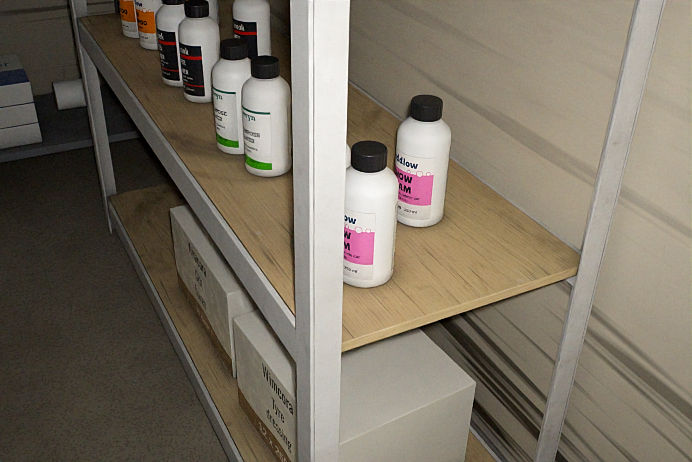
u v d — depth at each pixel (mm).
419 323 751
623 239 823
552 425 957
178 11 1166
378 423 942
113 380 1362
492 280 802
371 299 770
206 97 1165
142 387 1349
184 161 1010
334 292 670
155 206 1694
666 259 775
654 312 807
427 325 1267
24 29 2093
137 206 1692
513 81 925
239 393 1179
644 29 690
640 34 691
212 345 1311
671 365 803
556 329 962
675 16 699
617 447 910
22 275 1618
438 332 1239
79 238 1742
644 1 673
